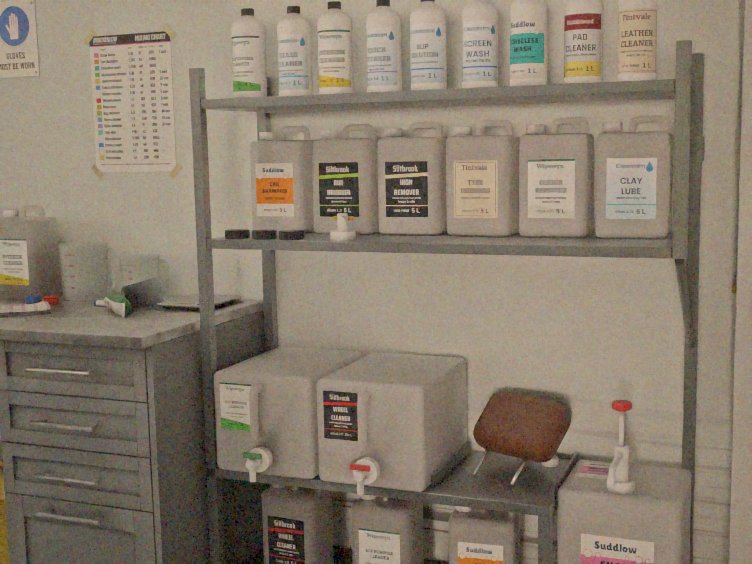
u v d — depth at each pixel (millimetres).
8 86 3276
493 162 2503
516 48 2340
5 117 3297
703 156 2496
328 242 2493
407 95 2366
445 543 2905
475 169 2524
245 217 3010
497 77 2425
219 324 2794
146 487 2558
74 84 3178
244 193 3001
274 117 2930
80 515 2651
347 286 2914
